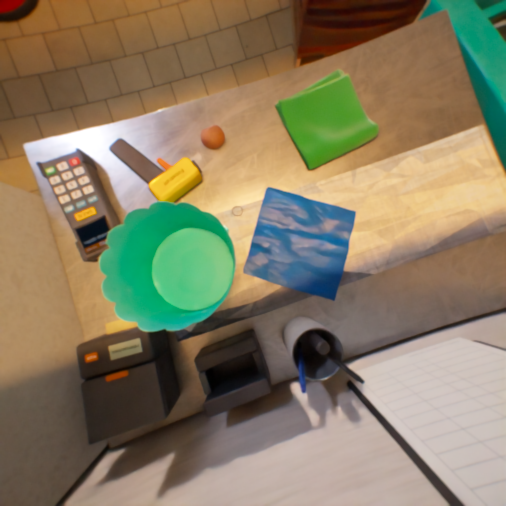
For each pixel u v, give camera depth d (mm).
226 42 1403
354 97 436
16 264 354
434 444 221
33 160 429
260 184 434
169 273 414
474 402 253
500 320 406
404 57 457
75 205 394
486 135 447
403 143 445
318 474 231
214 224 349
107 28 1393
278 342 411
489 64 466
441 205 435
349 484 214
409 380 311
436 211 434
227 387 350
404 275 425
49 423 330
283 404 357
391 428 250
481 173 441
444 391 277
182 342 408
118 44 1388
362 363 398
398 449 231
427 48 459
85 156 408
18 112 1345
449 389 278
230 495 243
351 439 257
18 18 1371
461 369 305
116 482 326
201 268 414
